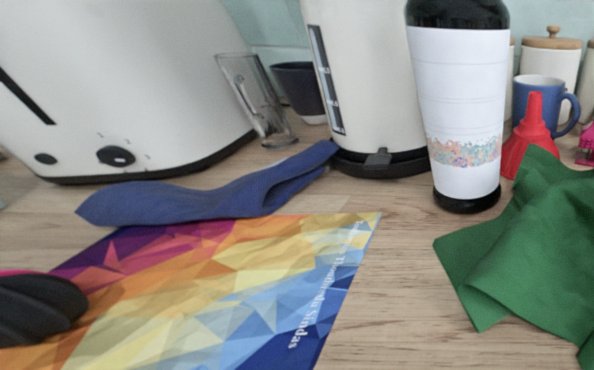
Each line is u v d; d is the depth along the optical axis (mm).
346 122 302
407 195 306
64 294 161
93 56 243
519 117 409
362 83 278
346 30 253
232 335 171
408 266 222
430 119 225
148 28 276
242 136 384
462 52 186
